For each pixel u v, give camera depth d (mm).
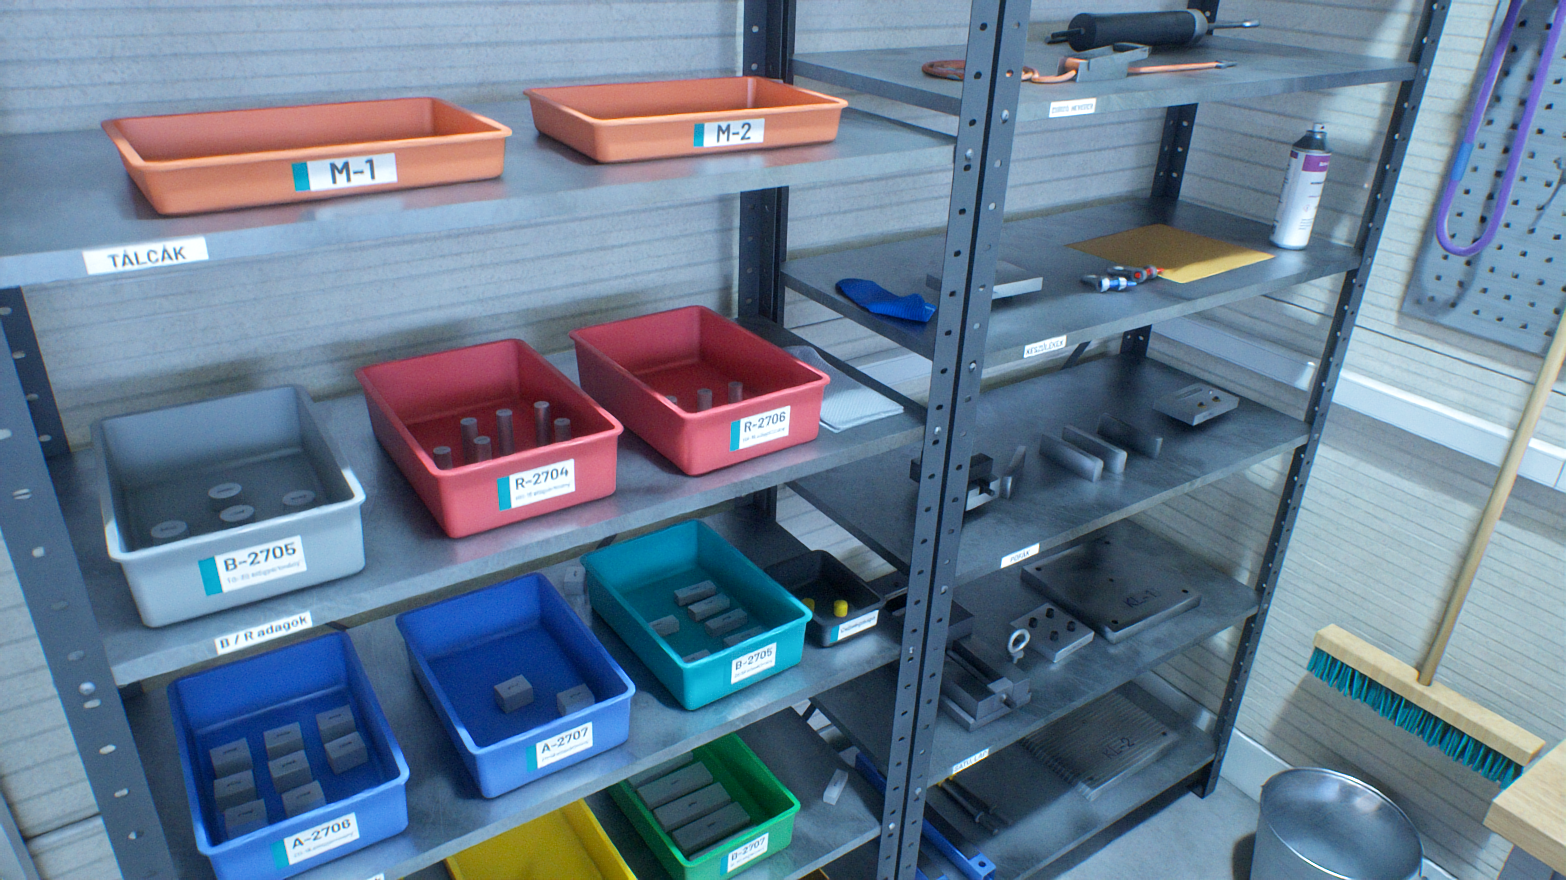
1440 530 1969
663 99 1271
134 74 1192
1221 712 2396
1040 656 2022
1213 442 1970
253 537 958
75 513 1115
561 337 1634
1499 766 1880
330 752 1273
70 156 1014
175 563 929
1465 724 1902
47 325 1241
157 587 930
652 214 1638
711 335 1488
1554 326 1723
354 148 897
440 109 1098
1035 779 2294
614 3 1473
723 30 1584
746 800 1735
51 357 1256
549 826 1672
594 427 1205
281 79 1278
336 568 1018
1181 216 2062
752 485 1245
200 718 1324
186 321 1323
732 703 1418
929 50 1664
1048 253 1808
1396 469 2011
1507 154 1723
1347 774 2249
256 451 1221
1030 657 2018
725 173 1055
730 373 1467
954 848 2069
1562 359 1675
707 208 1690
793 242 1816
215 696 1325
